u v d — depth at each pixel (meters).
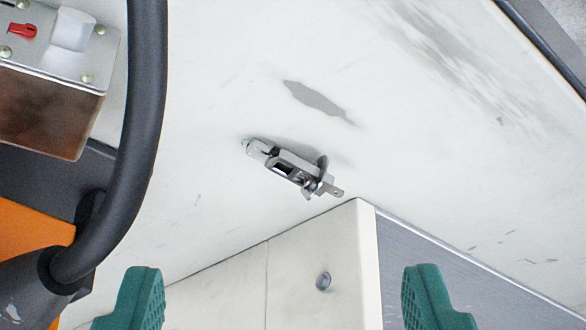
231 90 0.245
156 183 0.305
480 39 0.220
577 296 0.443
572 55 0.251
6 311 0.202
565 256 0.381
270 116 0.259
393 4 0.206
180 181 0.304
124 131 0.166
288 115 0.259
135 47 0.157
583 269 0.400
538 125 0.263
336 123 0.263
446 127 0.265
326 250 0.314
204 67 0.234
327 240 0.317
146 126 0.164
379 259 0.371
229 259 0.376
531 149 0.279
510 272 0.401
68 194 0.304
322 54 0.228
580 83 0.241
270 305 0.330
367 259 0.298
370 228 0.310
